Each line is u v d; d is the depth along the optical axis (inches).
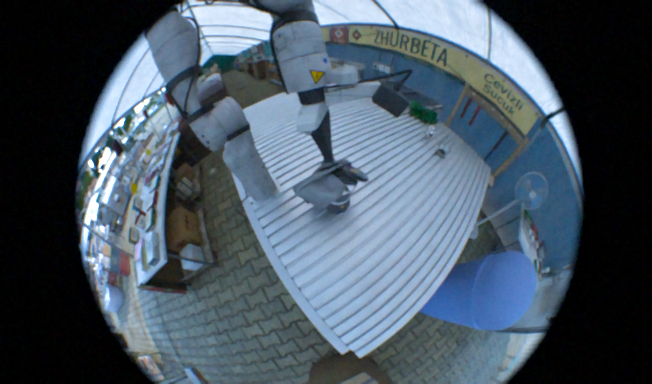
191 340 24.73
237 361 25.63
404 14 17.11
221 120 7.75
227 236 51.01
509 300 6.63
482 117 32.75
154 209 23.75
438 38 20.79
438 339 29.37
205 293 38.80
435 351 26.43
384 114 29.11
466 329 27.78
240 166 12.13
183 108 5.17
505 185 35.38
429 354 26.36
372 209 18.17
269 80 144.83
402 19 21.39
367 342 11.10
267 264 46.76
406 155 22.73
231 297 39.79
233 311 37.18
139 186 70.43
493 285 11.44
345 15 33.39
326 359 30.07
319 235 16.76
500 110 20.99
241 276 44.06
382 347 31.79
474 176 21.29
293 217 17.79
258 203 17.96
